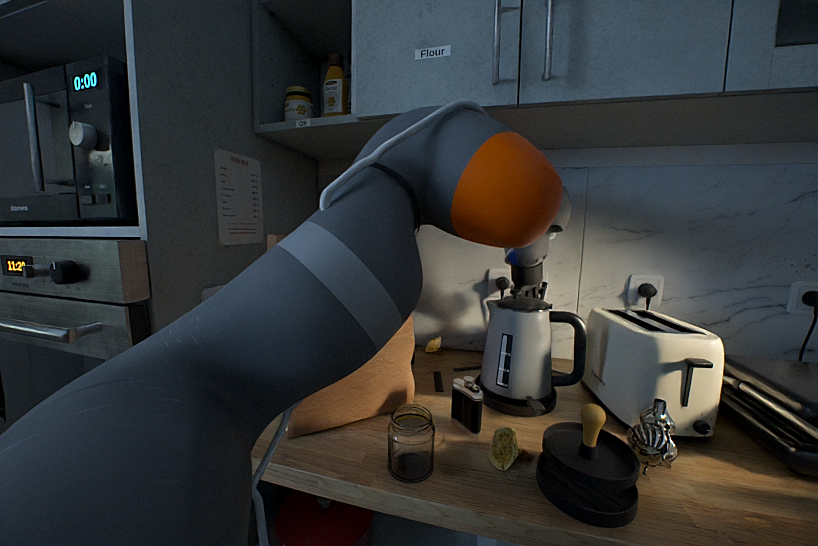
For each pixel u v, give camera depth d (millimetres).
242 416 266
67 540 135
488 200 293
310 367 240
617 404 581
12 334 582
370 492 433
